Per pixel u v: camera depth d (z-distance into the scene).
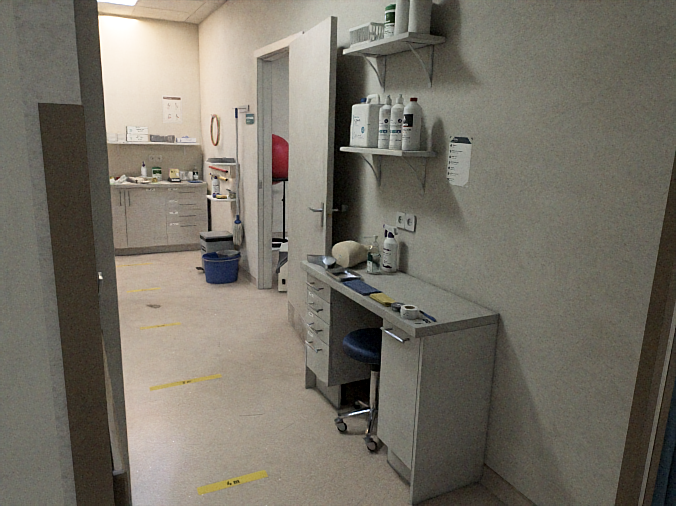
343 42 3.085
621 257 1.607
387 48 2.472
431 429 2.053
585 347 1.748
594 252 1.690
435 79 2.347
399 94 2.439
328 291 2.647
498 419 2.150
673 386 1.614
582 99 1.687
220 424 2.635
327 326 2.691
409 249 2.634
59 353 0.656
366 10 2.828
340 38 3.114
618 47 1.564
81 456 0.694
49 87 0.591
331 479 2.240
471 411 2.139
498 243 2.073
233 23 5.006
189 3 5.287
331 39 2.789
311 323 2.844
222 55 5.434
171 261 5.865
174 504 2.062
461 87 2.197
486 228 2.128
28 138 0.592
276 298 4.666
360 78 2.940
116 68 5.974
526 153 1.911
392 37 2.278
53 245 0.625
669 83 1.441
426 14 2.215
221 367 3.271
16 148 0.588
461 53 2.181
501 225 2.051
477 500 2.137
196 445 2.453
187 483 2.187
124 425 1.537
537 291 1.914
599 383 1.711
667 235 1.475
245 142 4.953
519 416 2.043
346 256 2.699
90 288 0.654
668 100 1.446
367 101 2.711
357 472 2.292
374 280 2.516
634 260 1.571
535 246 1.907
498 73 2.004
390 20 2.405
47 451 0.674
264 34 4.269
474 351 2.072
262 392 2.972
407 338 2.017
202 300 4.550
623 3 1.540
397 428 2.147
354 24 2.954
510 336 2.053
